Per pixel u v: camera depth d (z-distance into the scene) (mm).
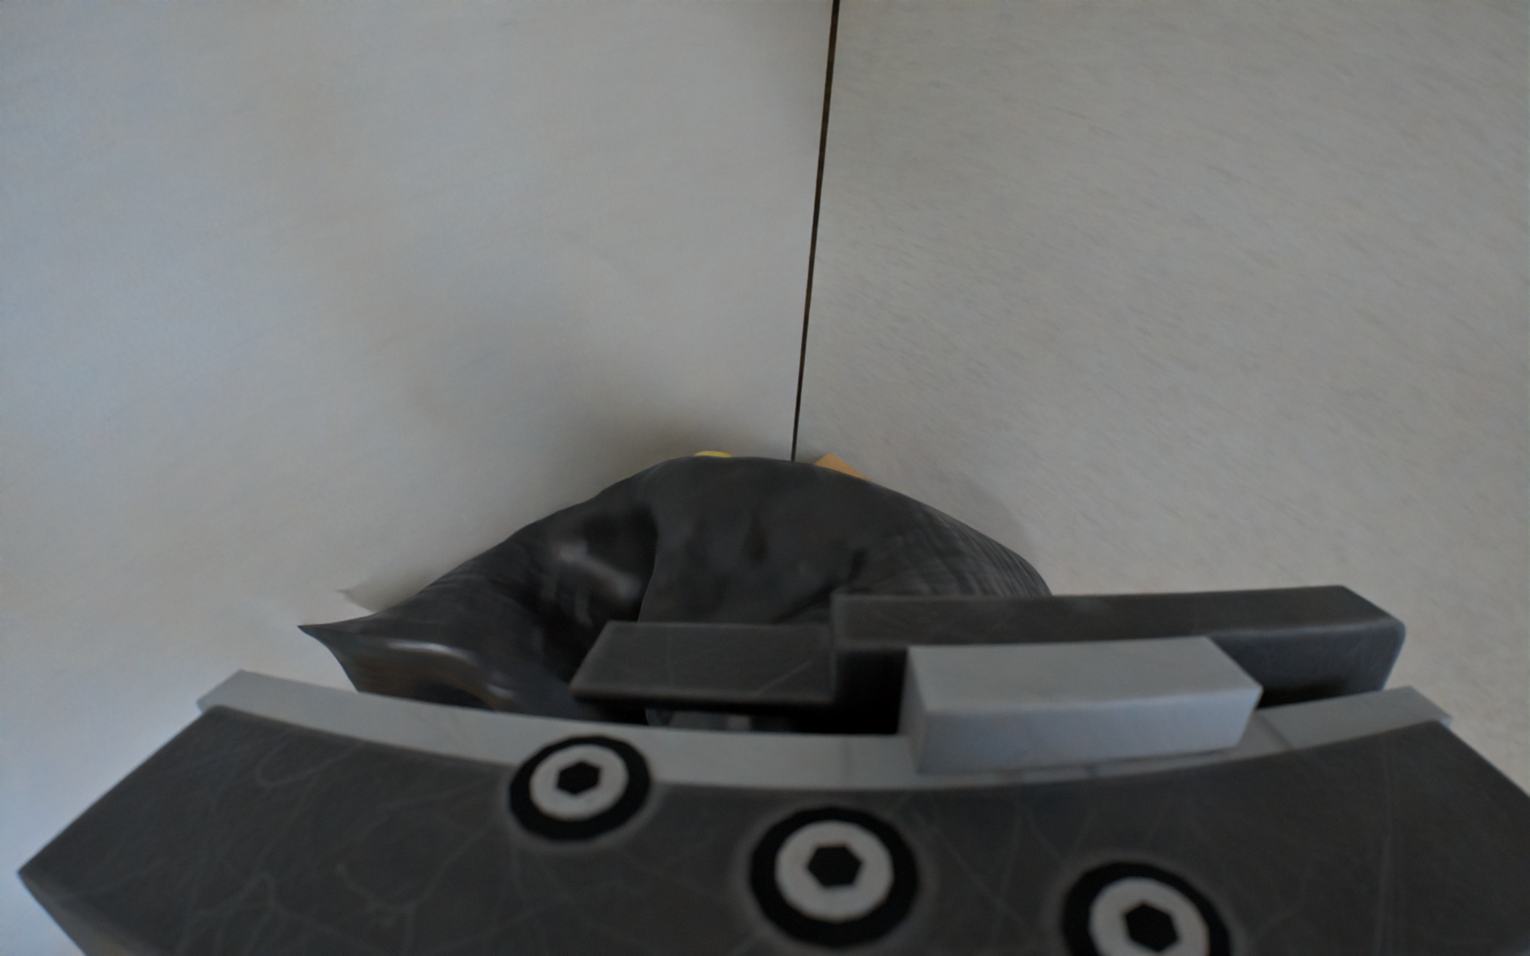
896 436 331
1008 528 304
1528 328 94
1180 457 209
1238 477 193
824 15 203
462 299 175
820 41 211
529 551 221
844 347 322
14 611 95
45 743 113
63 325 84
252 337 128
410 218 146
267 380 138
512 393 214
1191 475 209
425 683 175
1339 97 107
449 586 187
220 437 134
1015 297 229
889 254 264
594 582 227
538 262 189
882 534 205
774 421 375
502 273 181
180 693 156
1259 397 173
